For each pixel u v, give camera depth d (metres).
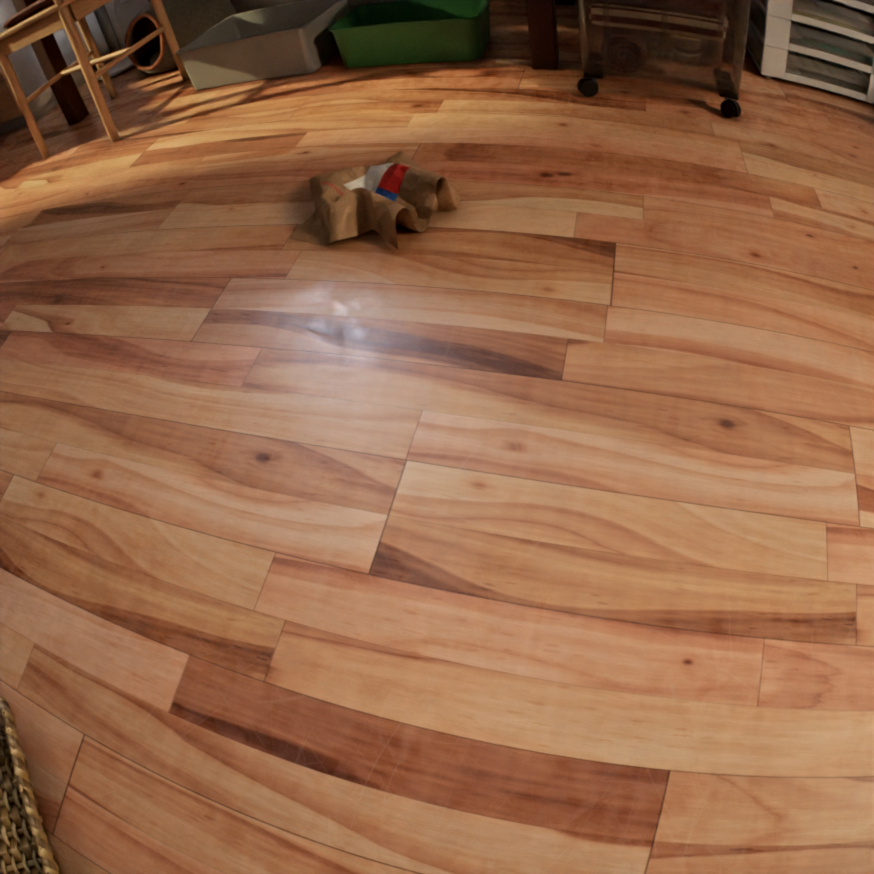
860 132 0.928
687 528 0.544
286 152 1.075
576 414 0.637
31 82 1.657
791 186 0.825
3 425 0.781
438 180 0.826
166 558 0.612
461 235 0.835
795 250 0.736
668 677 0.469
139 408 0.744
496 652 0.510
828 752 0.392
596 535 0.557
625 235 0.791
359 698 0.504
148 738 0.499
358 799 0.451
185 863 0.423
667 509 0.559
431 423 0.659
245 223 0.947
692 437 0.598
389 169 0.876
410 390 0.688
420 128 1.047
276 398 0.713
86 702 0.525
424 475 0.624
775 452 0.570
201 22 1.531
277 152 1.082
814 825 0.358
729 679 0.455
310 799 0.454
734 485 0.559
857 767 0.375
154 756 0.488
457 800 0.440
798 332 0.653
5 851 0.415
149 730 0.504
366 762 0.469
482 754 0.460
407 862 0.413
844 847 0.335
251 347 0.770
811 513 0.525
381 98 1.159
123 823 0.448
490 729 0.472
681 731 0.440
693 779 0.413
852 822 0.346
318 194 0.881
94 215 1.099
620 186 0.860
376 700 0.501
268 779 0.468
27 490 0.699
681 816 0.397
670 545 0.538
